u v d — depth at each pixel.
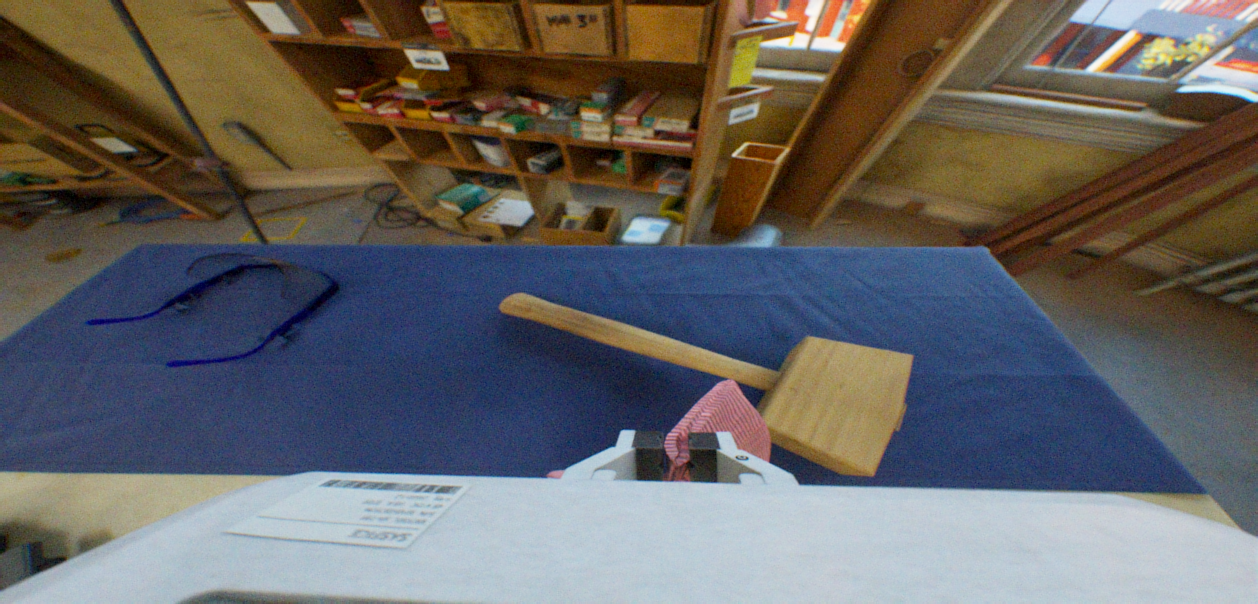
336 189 1.989
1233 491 0.944
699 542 0.068
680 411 0.316
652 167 1.335
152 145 1.715
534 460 0.291
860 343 0.360
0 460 0.297
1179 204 1.298
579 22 0.785
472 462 0.290
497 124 1.146
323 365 0.352
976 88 1.245
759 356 0.352
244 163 1.847
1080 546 0.065
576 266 0.440
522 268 0.439
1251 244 1.260
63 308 0.406
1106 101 1.143
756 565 0.062
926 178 1.608
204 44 1.335
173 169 1.686
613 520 0.074
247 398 0.331
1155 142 1.173
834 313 0.385
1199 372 1.172
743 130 1.703
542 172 1.308
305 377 0.344
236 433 0.309
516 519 0.075
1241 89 1.025
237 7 0.963
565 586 0.058
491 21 0.823
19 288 1.515
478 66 1.221
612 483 0.089
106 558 0.062
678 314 0.388
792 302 0.396
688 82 1.103
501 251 0.457
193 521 0.074
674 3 0.831
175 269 0.448
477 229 1.672
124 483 0.285
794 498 0.081
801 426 0.251
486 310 0.396
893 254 0.444
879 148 1.288
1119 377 1.164
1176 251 1.395
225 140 1.715
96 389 0.339
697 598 0.056
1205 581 0.057
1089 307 1.357
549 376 0.341
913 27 1.088
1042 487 0.272
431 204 1.771
